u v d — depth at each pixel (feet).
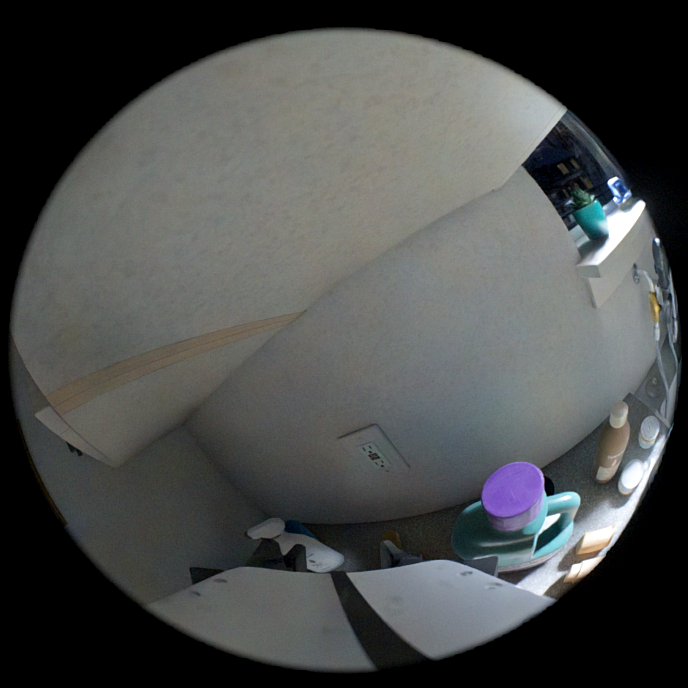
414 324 0.828
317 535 1.412
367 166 0.205
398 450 1.032
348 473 1.194
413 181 0.294
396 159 0.207
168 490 1.175
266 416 1.240
